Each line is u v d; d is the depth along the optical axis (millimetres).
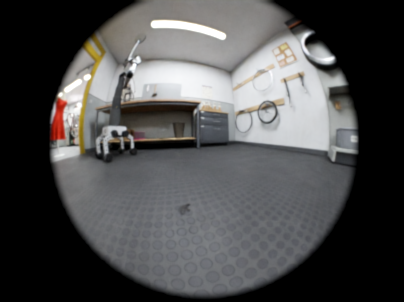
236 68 2040
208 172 547
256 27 527
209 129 1744
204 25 713
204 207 242
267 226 122
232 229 146
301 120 782
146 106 1354
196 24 682
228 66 2073
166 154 1067
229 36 957
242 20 466
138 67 1373
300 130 819
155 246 82
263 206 202
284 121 1096
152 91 1635
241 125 2264
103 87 897
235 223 164
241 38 945
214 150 1370
